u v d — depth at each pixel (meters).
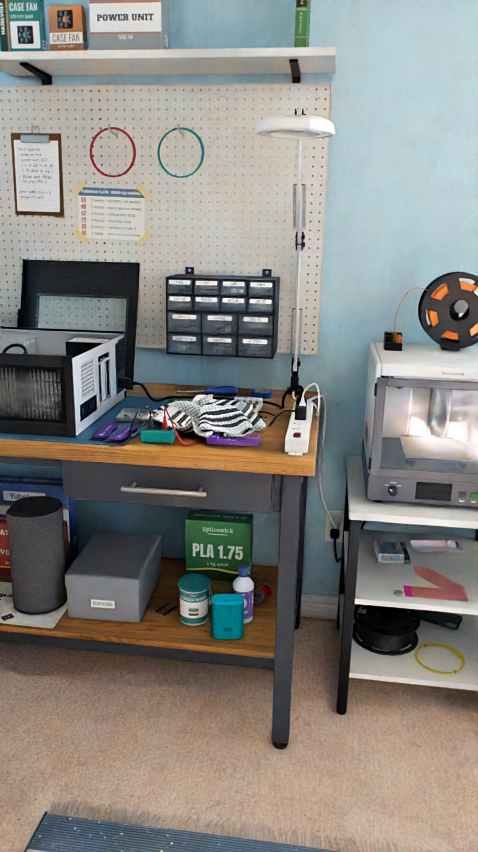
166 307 1.972
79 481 1.616
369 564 1.977
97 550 2.064
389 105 1.901
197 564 2.167
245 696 1.963
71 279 2.126
